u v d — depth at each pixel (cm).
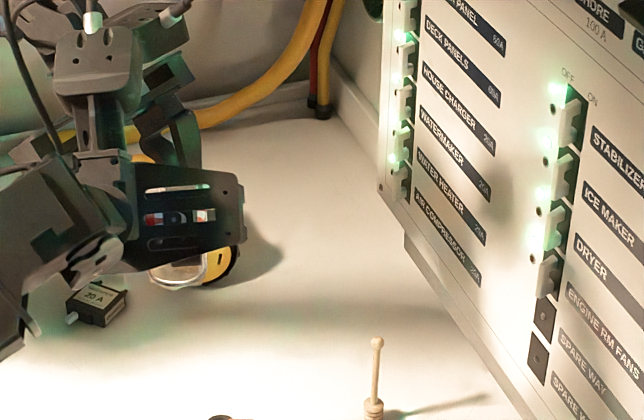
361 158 157.7
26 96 159.1
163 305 133.7
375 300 134.7
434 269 109.6
